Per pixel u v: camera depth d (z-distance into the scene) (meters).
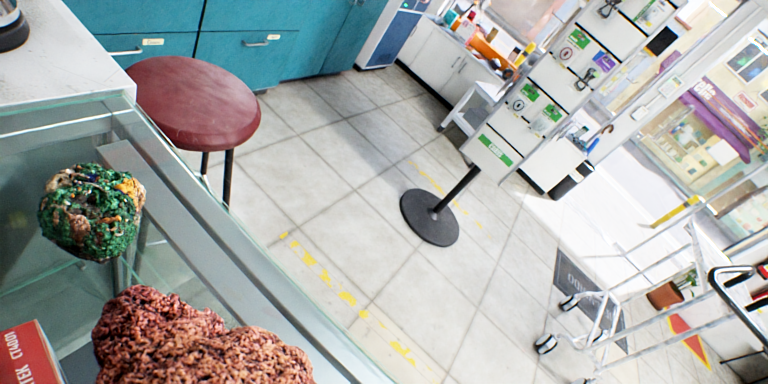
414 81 3.364
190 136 0.654
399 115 2.692
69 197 0.162
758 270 2.734
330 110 2.216
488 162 1.606
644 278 3.421
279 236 1.404
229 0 1.221
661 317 1.327
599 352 2.093
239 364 0.133
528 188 3.172
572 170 3.152
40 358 0.218
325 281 1.385
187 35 1.193
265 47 1.579
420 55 3.211
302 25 1.754
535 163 3.096
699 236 1.657
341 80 2.566
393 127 2.513
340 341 0.244
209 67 0.809
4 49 0.225
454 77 3.144
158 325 0.154
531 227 2.685
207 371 0.127
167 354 0.134
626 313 2.665
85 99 0.250
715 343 3.245
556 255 2.613
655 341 2.640
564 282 2.409
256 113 0.798
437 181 2.351
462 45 3.037
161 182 0.246
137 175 0.238
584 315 2.281
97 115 0.249
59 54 0.254
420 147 2.534
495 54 3.200
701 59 2.480
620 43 1.168
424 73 3.265
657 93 2.730
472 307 1.741
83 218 0.156
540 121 1.386
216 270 0.228
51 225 0.156
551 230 2.861
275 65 1.744
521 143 1.496
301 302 0.247
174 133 0.639
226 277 0.229
